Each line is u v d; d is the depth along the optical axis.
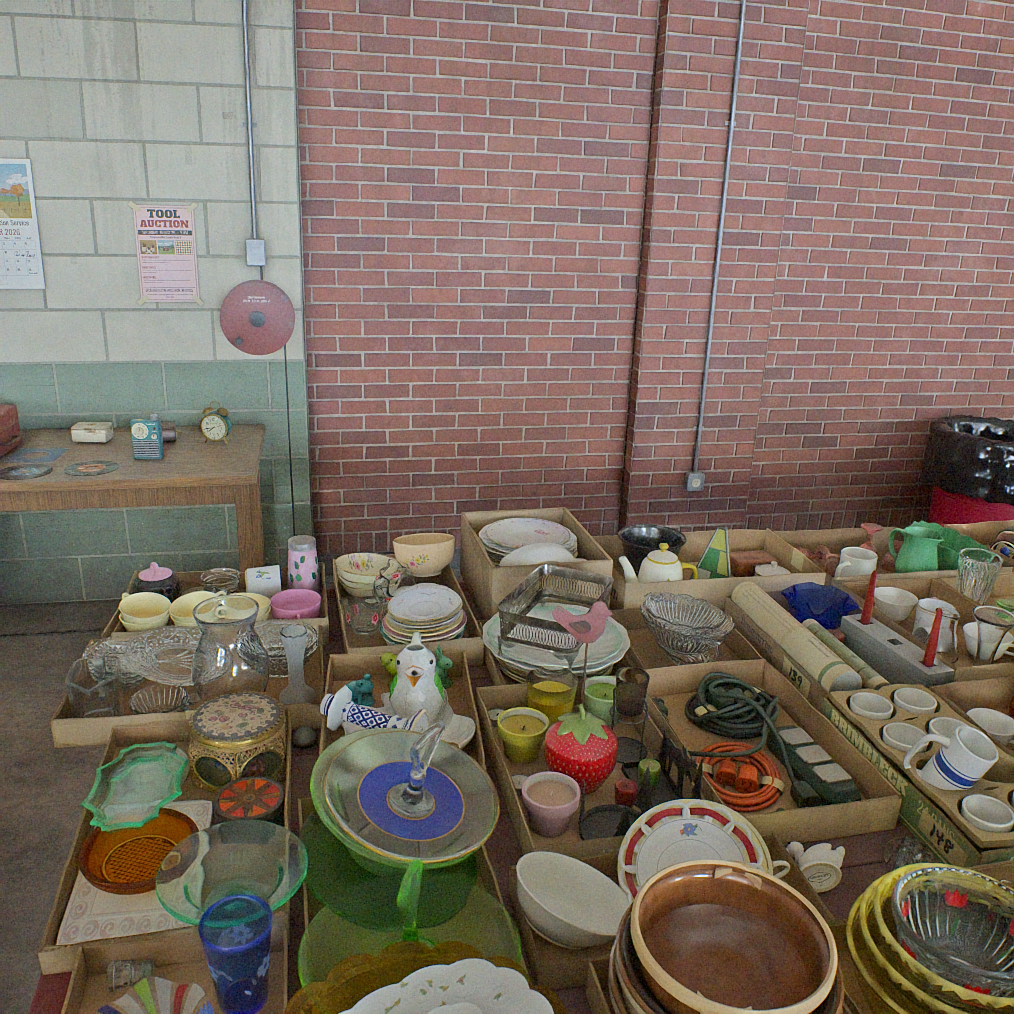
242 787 1.291
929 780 1.307
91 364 3.395
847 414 4.288
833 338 4.141
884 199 3.957
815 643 1.680
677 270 3.763
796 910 0.932
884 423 4.350
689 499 4.153
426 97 3.420
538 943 1.090
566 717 1.374
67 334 3.340
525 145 3.558
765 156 3.677
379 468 3.884
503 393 3.893
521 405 3.924
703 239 3.741
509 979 0.902
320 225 3.497
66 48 3.027
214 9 3.083
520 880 1.052
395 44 3.333
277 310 3.353
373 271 3.600
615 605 1.994
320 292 3.582
